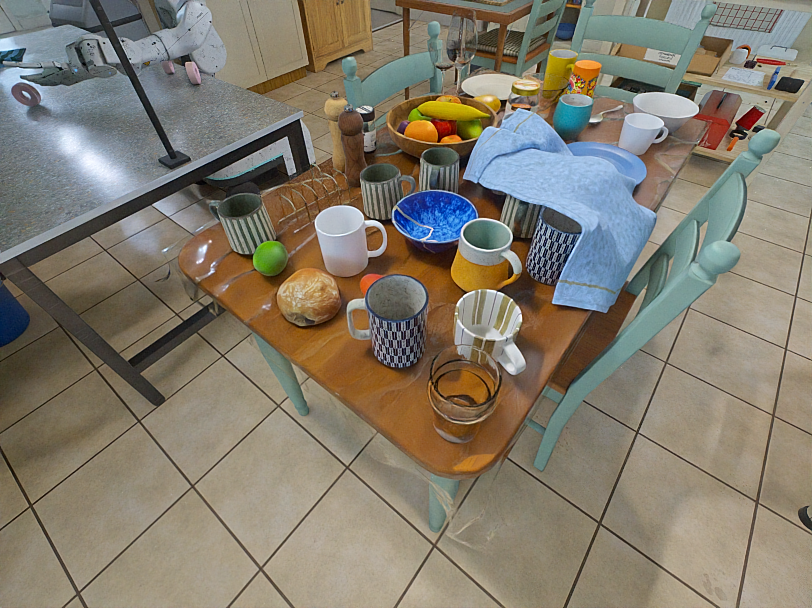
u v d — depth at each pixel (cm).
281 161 202.4
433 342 58.7
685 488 113.2
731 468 116.6
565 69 106.9
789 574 99.4
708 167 226.2
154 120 94.9
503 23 202.8
